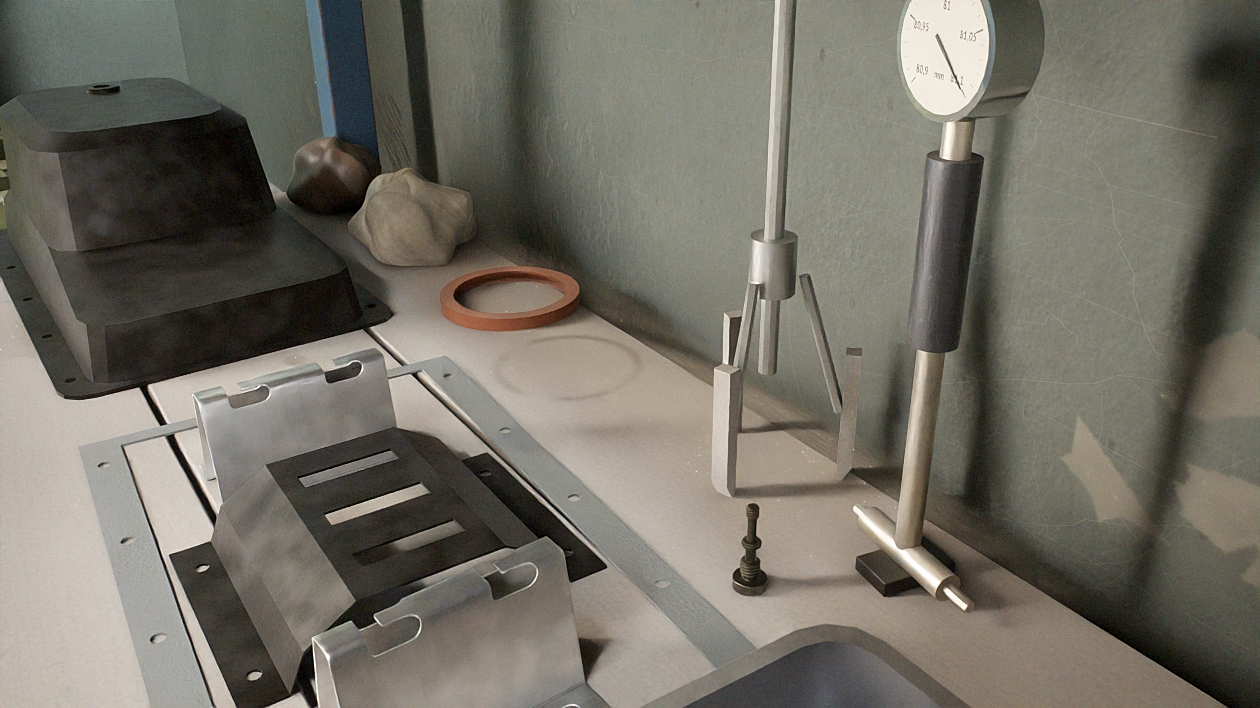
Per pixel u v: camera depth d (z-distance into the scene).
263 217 0.829
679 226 0.771
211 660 0.451
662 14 0.725
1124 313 0.486
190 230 0.800
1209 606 0.486
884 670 0.325
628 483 0.574
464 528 0.478
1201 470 0.473
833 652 0.334
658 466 0.590
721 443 0.545
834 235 0.635
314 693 0.437
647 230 0.808
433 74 1.073
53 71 1.931
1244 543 0.464
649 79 0.757
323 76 1.069
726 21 0.670
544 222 0.948
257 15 1.553
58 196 0.758
